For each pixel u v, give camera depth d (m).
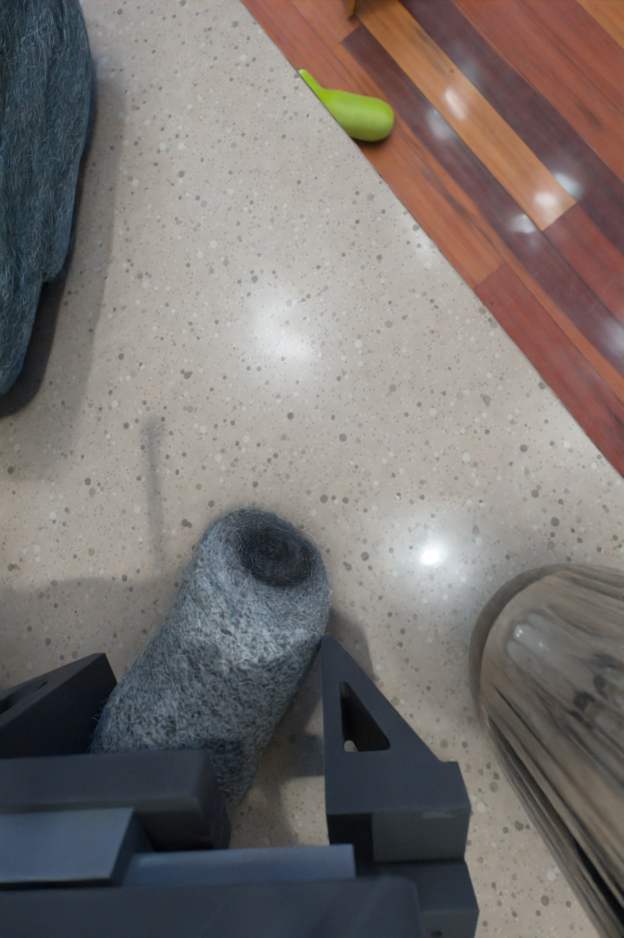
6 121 0.138
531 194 1.076
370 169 0.169
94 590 0.163
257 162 0.175
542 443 0.150
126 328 0.174
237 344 0.168
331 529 0.155
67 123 0.166
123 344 0.173
